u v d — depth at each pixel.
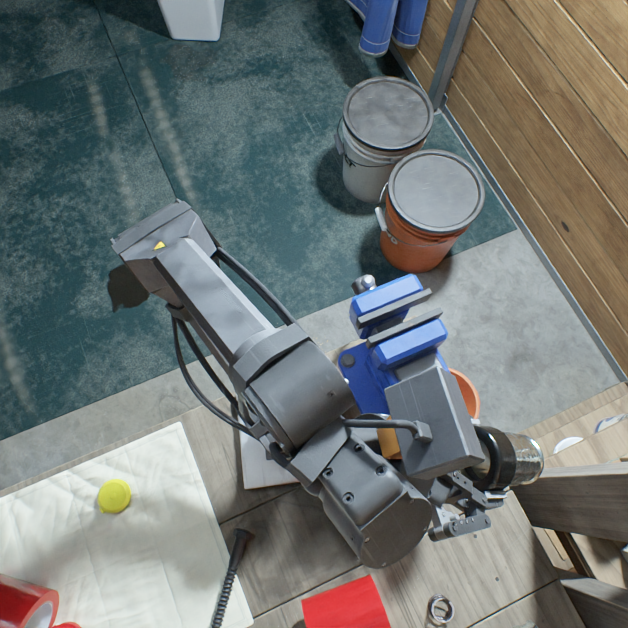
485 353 1.769
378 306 0.624
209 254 0.481
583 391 1.730
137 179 1.981
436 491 0.410
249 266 1.864
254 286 0.473
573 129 1.502
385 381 0.659
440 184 1.573
